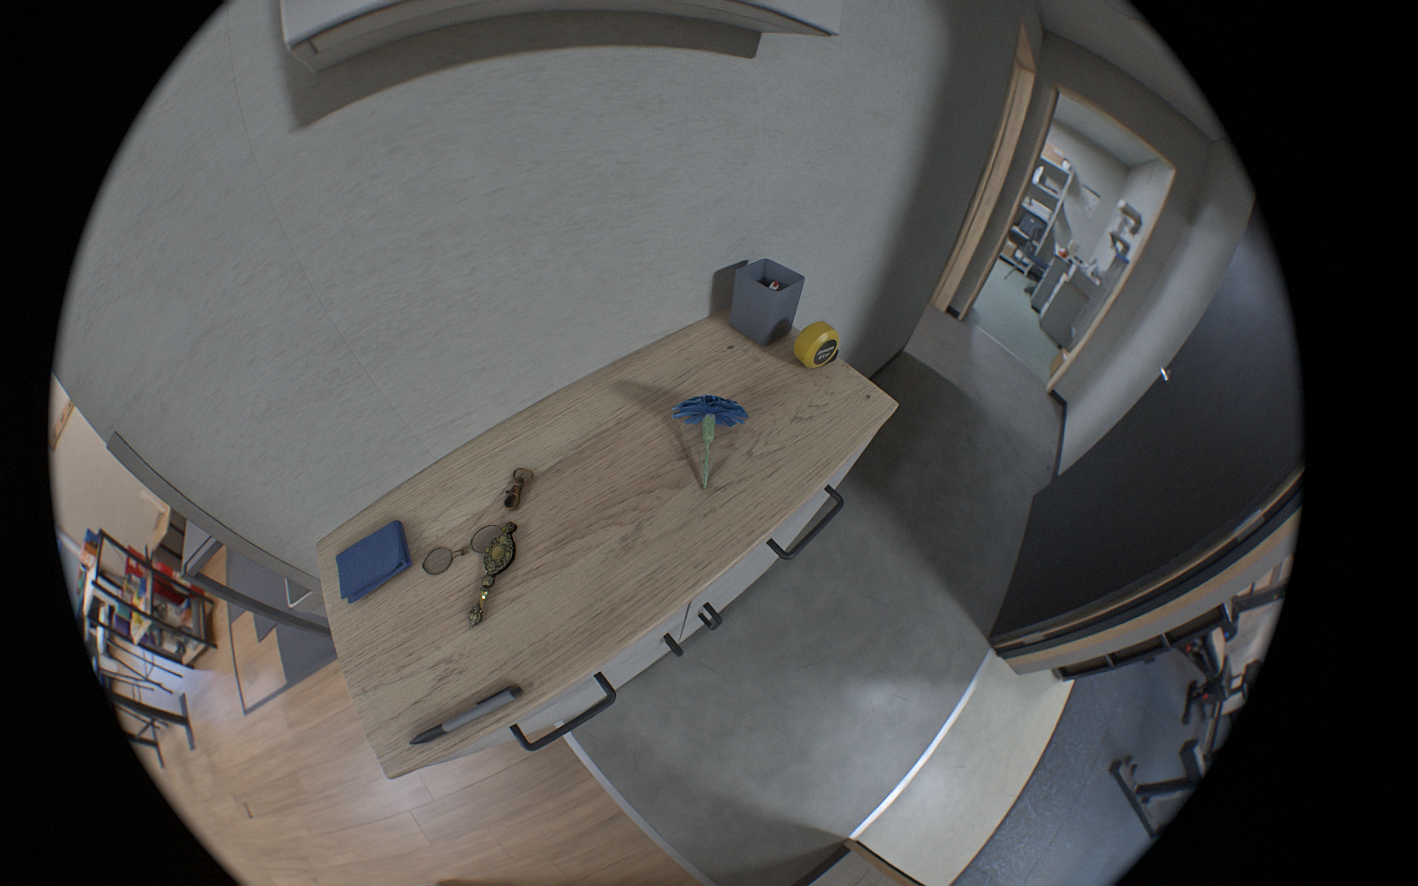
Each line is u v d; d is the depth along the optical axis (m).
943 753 0.719
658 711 0.906
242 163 0.073
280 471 0.230
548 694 0.248
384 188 0.176
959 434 1.553
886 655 0.978
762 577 1.171
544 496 0.363
